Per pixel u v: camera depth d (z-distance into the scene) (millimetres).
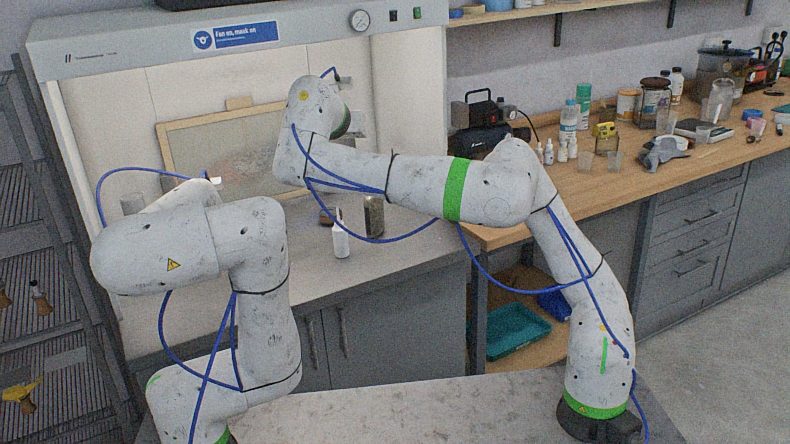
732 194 2406
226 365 1130
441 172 1074
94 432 2142
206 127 1760
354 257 1641
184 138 1740
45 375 1967
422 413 1322
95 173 1674
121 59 1184
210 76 1728
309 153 1147
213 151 1799
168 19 1299
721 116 2563
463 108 2127
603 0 2279
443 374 1924
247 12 1331
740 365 2431
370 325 1680
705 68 2747
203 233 844
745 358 2467
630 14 2656
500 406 1328
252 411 1355
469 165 1077
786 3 3218
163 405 1077
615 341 1122
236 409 1131
